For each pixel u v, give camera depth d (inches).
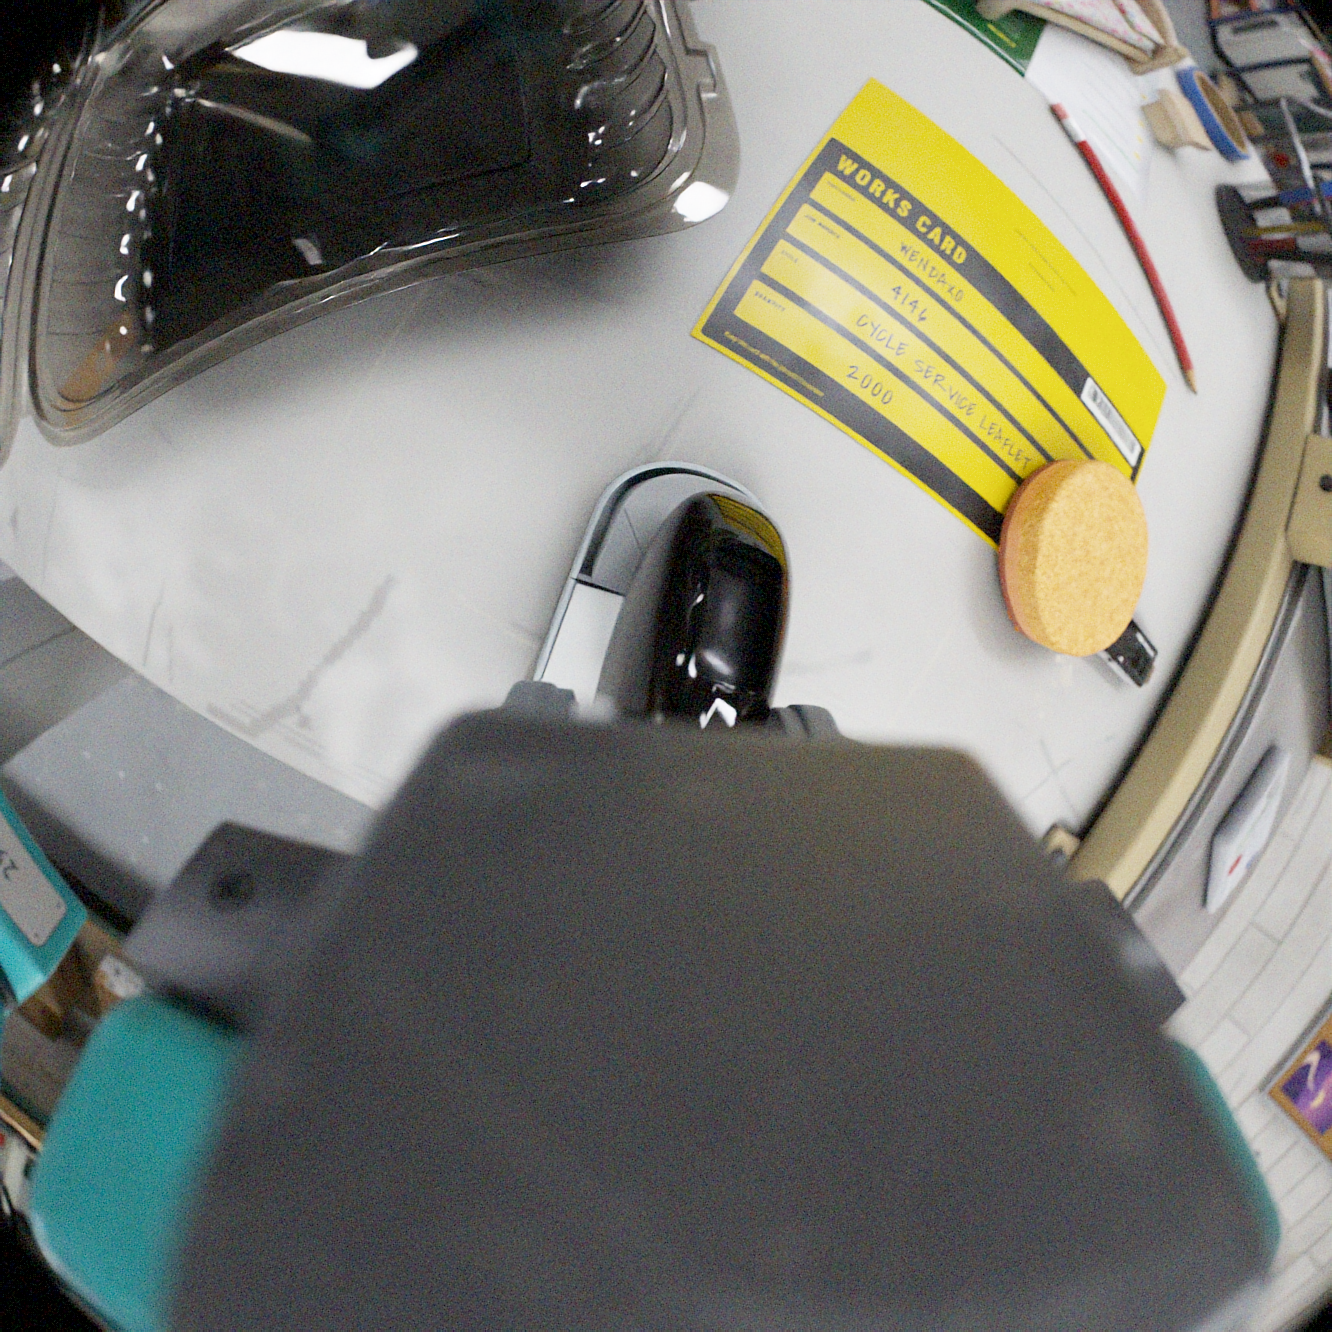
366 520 5.56
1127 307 6.96
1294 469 7.87
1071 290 6.60
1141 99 5.18
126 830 32.19
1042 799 10.06
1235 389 8.35
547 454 5.88
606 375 5.74
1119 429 7.69
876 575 7.39
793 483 6.69
